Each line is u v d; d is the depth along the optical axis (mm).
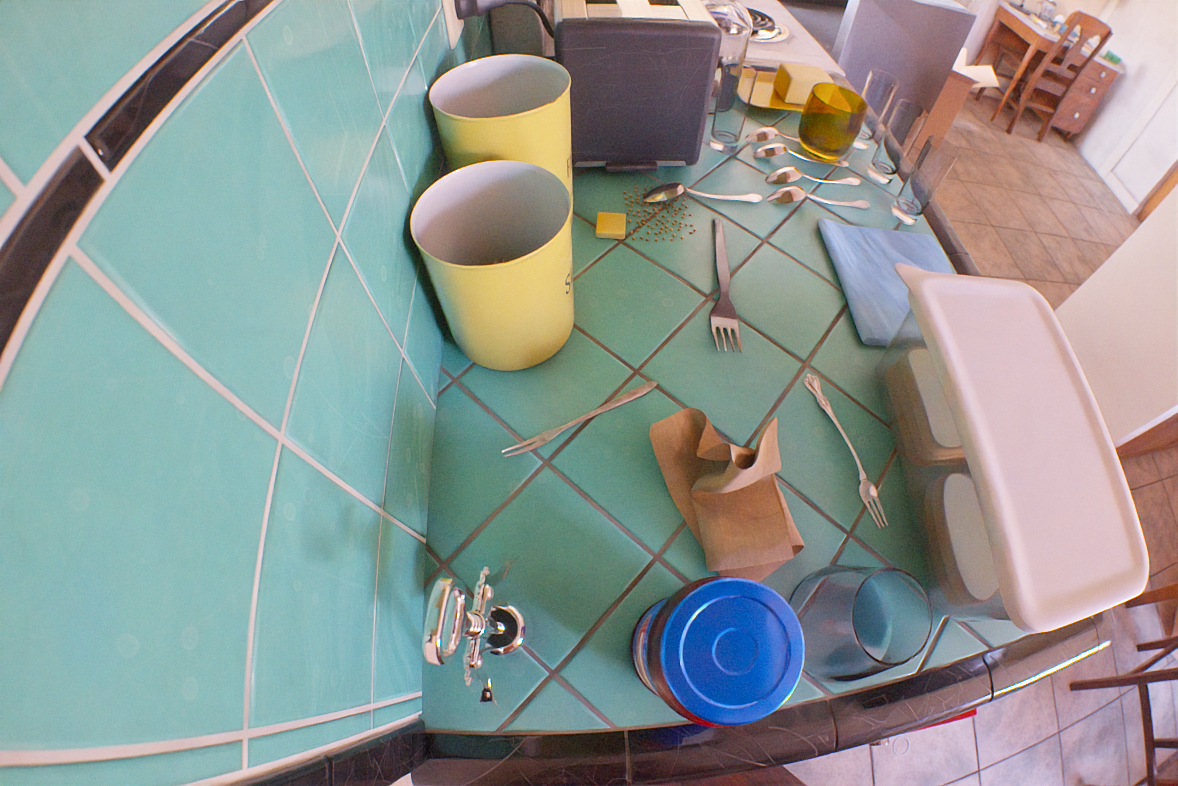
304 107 179
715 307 446
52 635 62
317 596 184
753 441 389
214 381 134
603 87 442
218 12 111
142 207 97
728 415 400
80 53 65
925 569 334
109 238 87
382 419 279
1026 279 1758
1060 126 2385
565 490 368
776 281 472
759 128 612
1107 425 1023
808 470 376
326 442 208
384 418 282
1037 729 922
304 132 182
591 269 474
